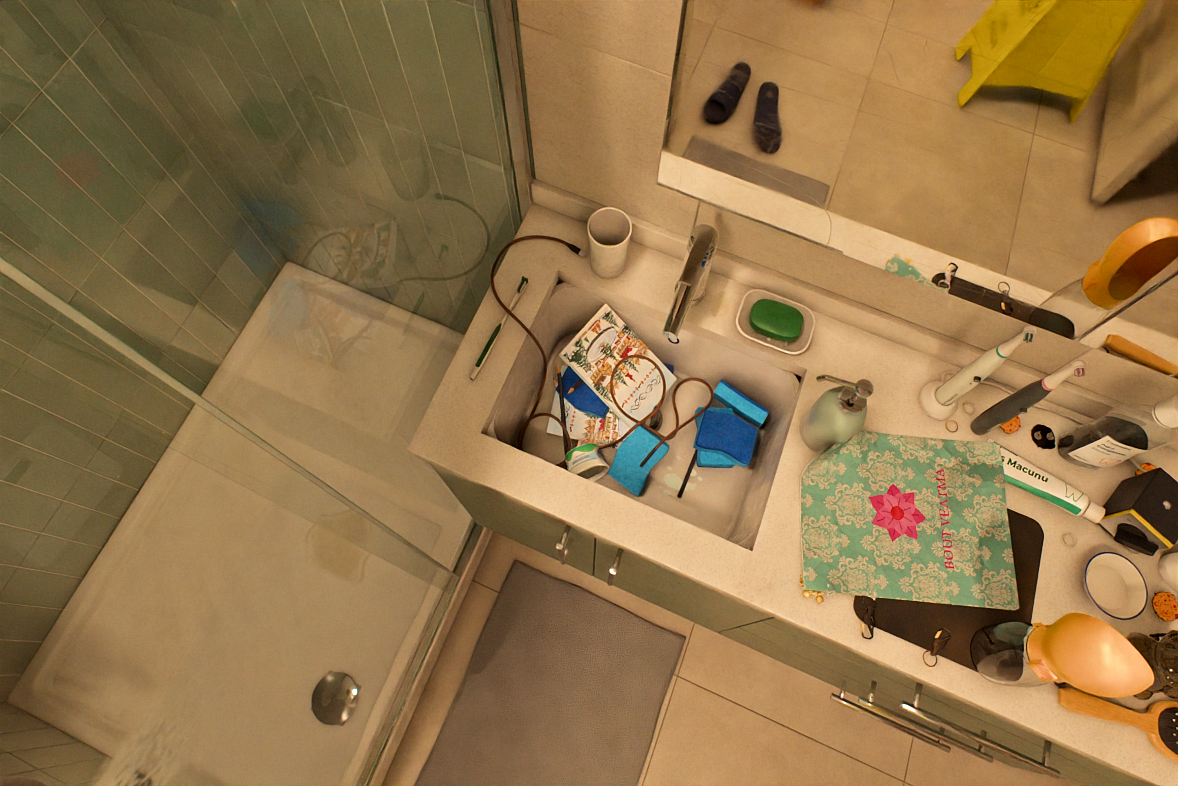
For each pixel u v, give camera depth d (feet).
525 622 5.782
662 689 5.617
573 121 3.261
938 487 3.366
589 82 3.002
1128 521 3.155
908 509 3.325
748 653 5.750
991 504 3.342
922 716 3.347
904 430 3.486
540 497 3.324
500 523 4.701
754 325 3.572
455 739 5.456
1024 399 3.069
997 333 3.332
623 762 5.424
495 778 5.371
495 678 5.621
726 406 4.067
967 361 3.540
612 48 2.787
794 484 3.374
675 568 3.219
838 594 3.193
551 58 2.972
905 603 3.173
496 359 3.576
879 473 3.390
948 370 3.609
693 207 3.449
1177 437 3.376
